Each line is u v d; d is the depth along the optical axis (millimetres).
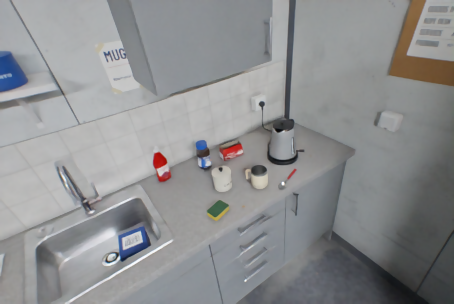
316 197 1624
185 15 957
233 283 1510
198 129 1565
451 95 1095
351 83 1416
